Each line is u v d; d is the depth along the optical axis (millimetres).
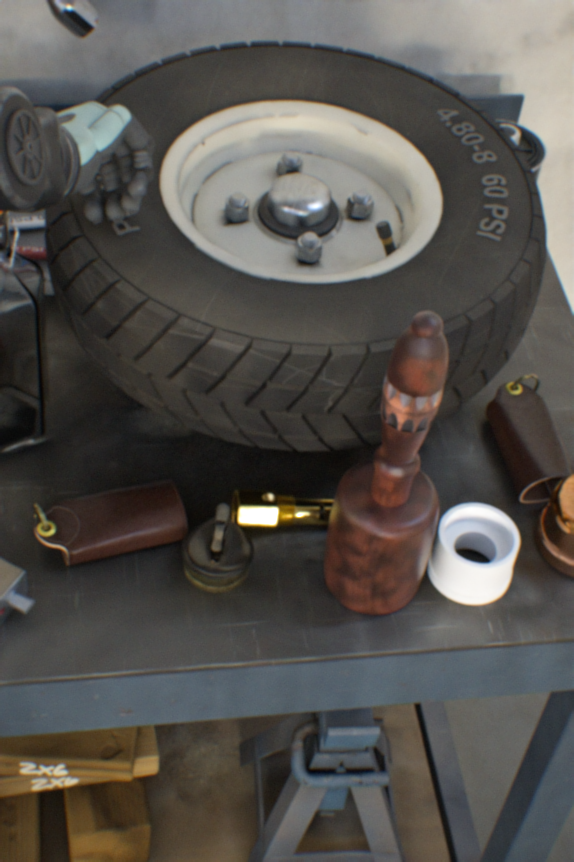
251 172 1221
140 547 1135
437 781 1748
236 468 1208
